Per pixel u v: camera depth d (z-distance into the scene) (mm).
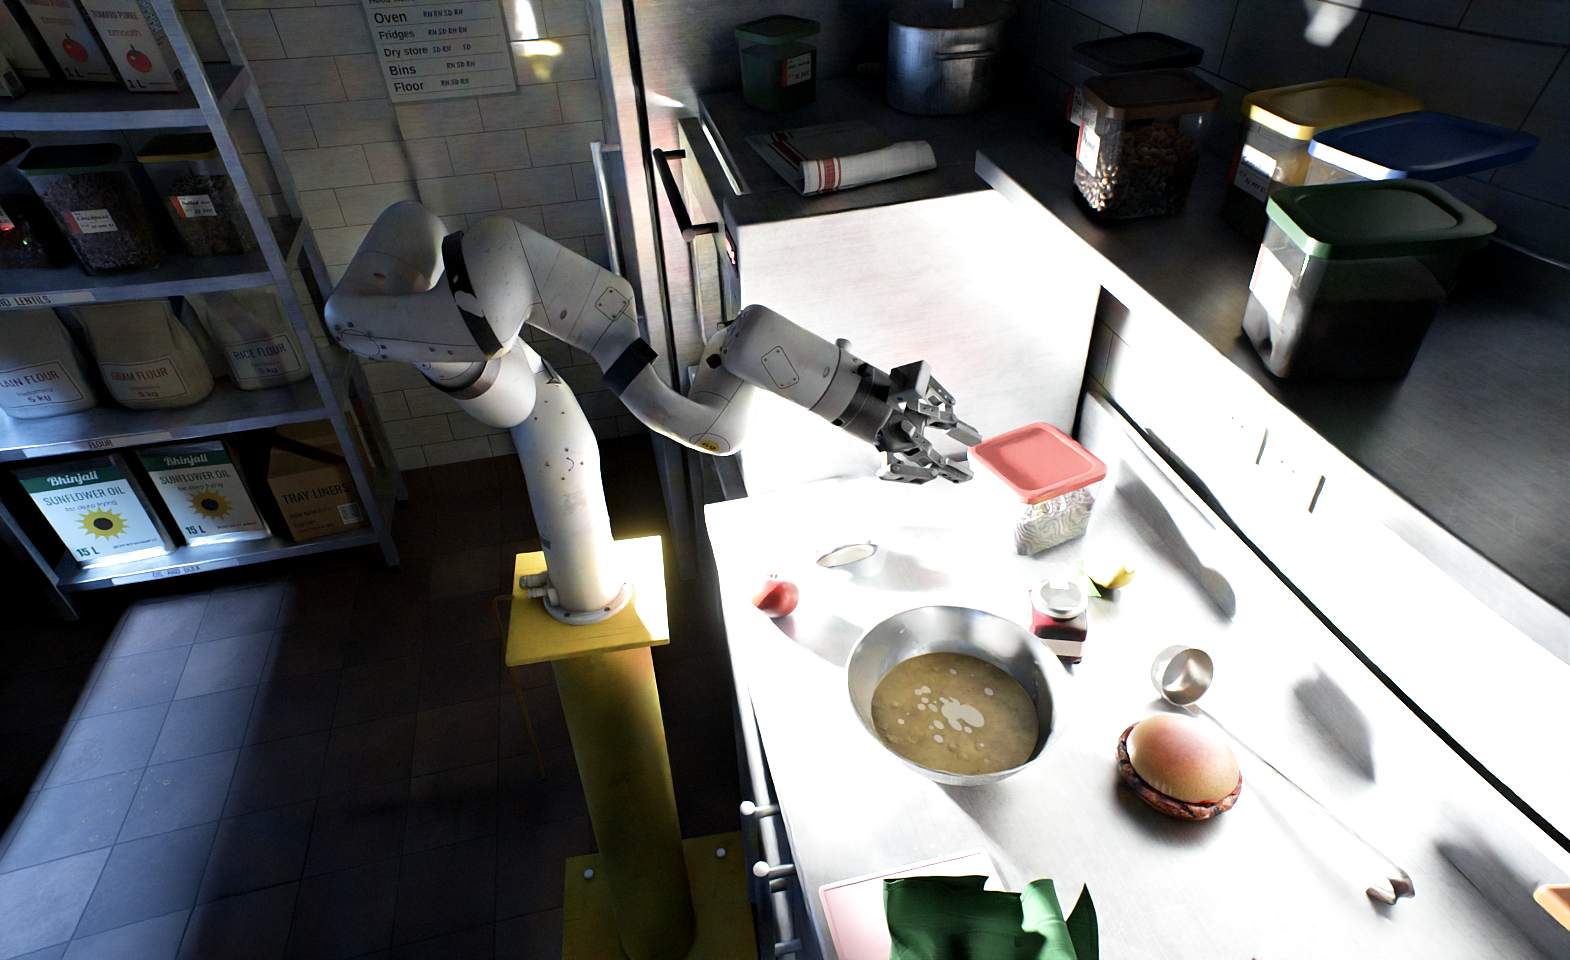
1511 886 1002
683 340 2135
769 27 1653
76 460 2515
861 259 1395
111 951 2028
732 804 2178
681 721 2367
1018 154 1272
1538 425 754
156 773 2352
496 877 2077
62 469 2523
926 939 946
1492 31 910
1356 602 1144
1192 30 1268
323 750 2369
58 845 2226
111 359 2430
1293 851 1066
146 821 2251
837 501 1574
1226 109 1225
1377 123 911
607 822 1614
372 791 2267
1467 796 1018
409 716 2433
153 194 2470
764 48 1693
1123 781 1138
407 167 2537
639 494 3095
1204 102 1006
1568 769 955
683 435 992
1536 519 674
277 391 2573
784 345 943
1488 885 1025
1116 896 1033
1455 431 754
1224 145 1209
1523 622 633
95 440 2436
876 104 1697
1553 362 817
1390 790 1110
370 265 945
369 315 916
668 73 1806
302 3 2293
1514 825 981
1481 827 1013
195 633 2712
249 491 2674
